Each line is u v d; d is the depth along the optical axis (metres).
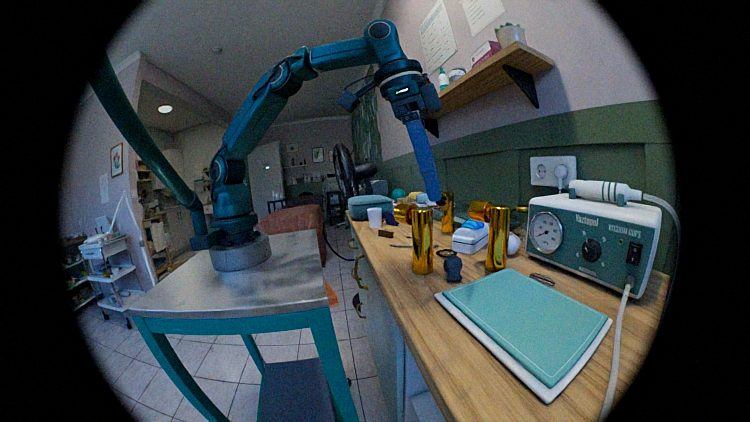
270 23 1.335
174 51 1.103
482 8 0.440
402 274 0.350
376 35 0.214
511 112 0.518
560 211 0.244
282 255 0.439
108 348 0.504
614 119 0.199
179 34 0.925
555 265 0.261
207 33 1.119
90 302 0.836
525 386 0.101
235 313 0.230
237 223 0.366
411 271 0.358
